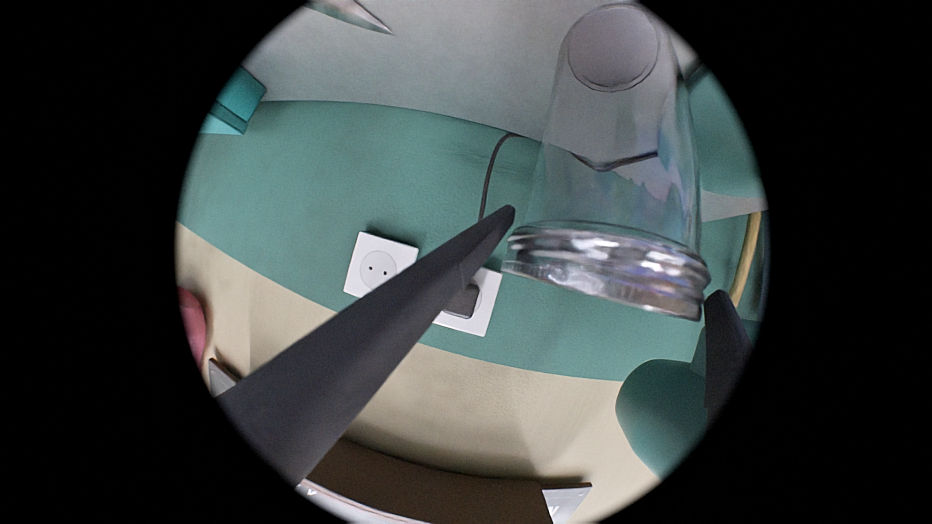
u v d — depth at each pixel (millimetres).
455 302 200
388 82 179
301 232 237
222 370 197
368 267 223
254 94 172
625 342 242
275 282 230
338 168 244
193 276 222
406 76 167
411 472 195
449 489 181
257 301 228
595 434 232
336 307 232
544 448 228
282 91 196
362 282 222
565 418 233
